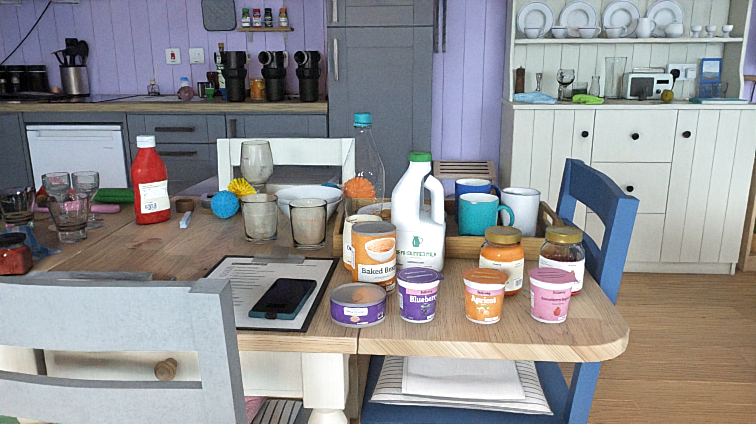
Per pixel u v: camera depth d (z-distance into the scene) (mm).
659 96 3196
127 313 660
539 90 3265
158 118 2998
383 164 2982
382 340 854
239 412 709
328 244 1271
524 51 3331
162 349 670
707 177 3021
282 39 3435
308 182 2156
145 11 3451
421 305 892
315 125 2950
